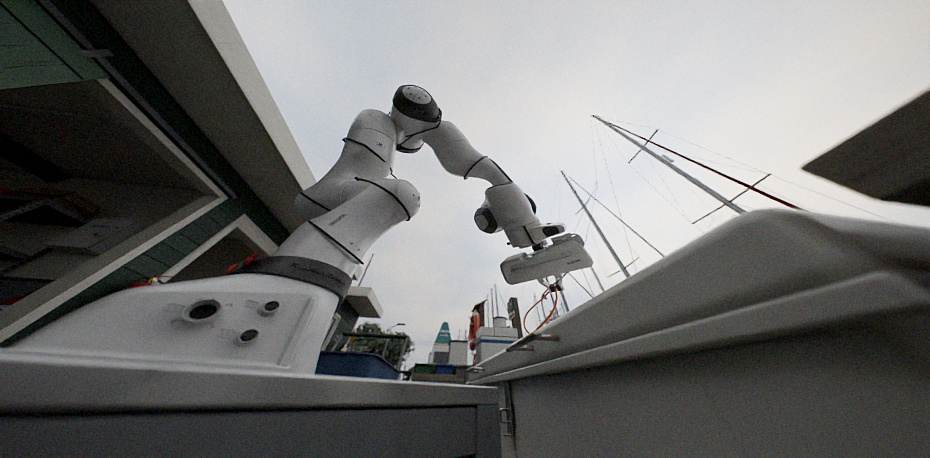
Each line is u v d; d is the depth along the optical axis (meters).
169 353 0.164
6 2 1.052
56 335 0.141
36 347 0.135
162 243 1.809
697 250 0.150
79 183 2.379
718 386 0.139
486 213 0.508
